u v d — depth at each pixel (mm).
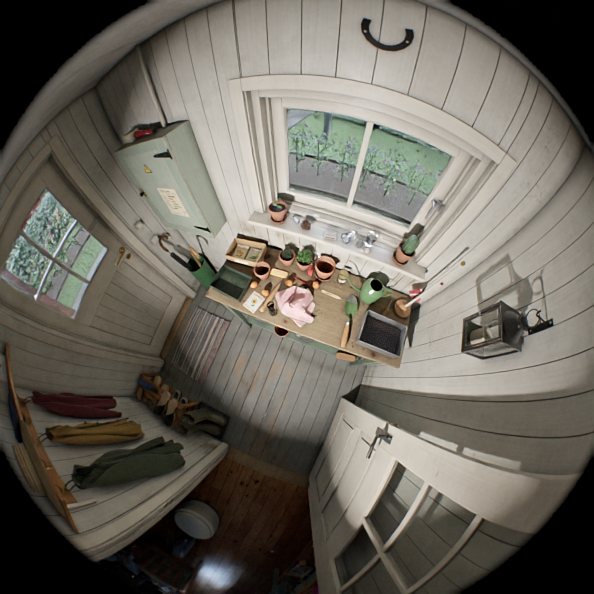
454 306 726
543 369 191
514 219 341
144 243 1110
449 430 458
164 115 432
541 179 164
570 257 132
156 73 229
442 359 694
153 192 740
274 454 1427
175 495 538
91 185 524
